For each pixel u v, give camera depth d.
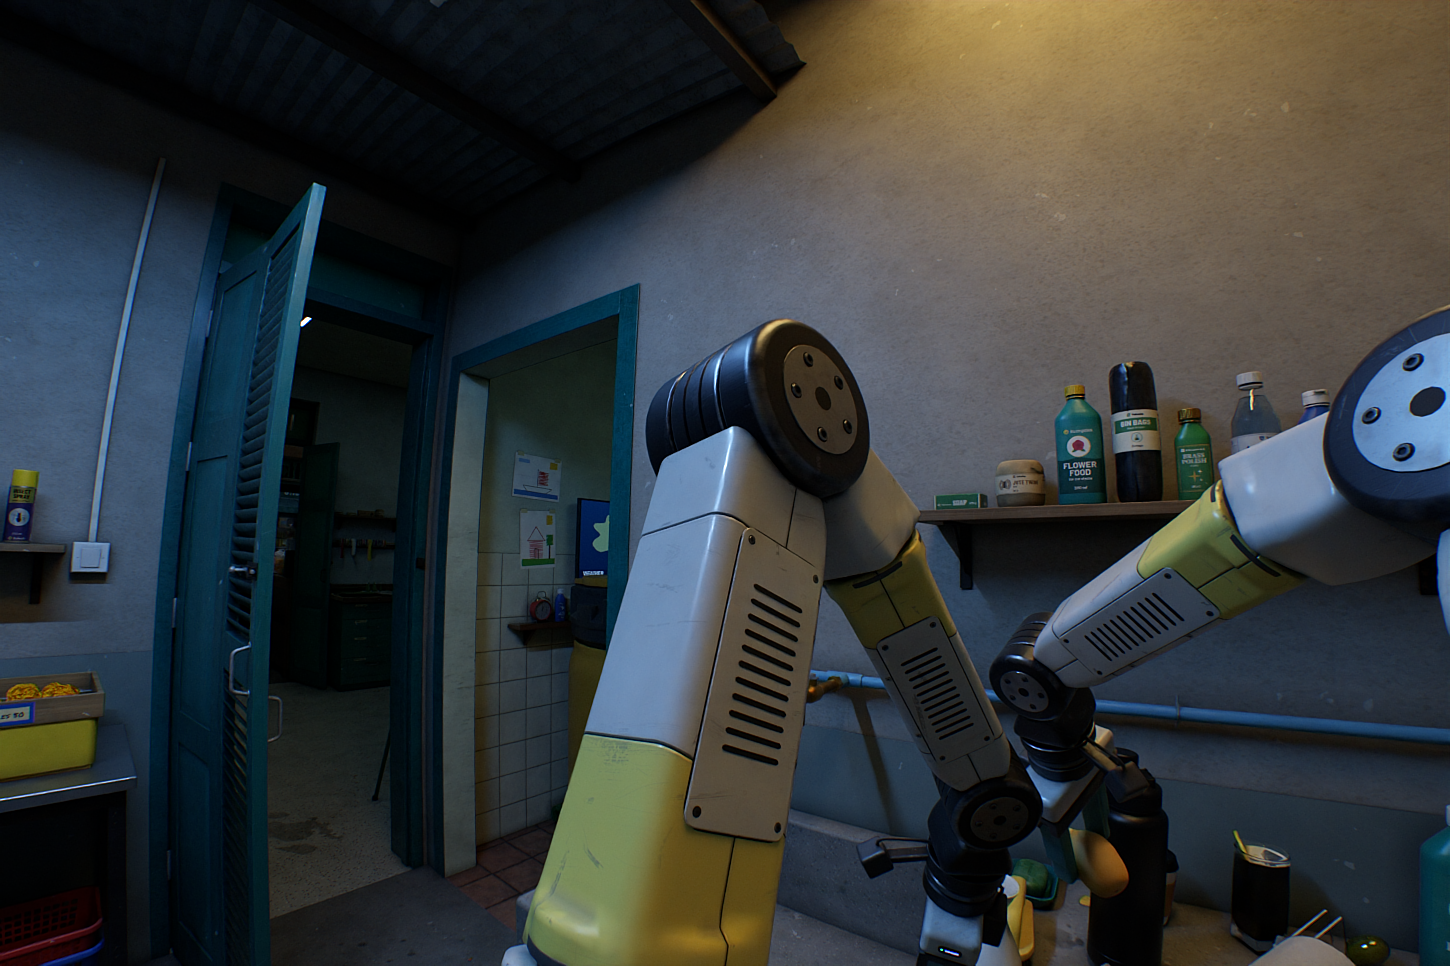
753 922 0.204
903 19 1.259
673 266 1.636
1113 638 0.378
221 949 1.267
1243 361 0.822
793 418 0.291
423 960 1.594
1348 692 0.696
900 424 1.188
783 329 0.307
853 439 0.323
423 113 1.707
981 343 1.098
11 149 1.275
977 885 0.411
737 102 1.560
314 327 4.167
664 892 0.185
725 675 0.230
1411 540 0.222
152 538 1.550
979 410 1.090
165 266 1.592
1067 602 0.442
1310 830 0.698
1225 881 0.751
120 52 1.365
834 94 1.361
